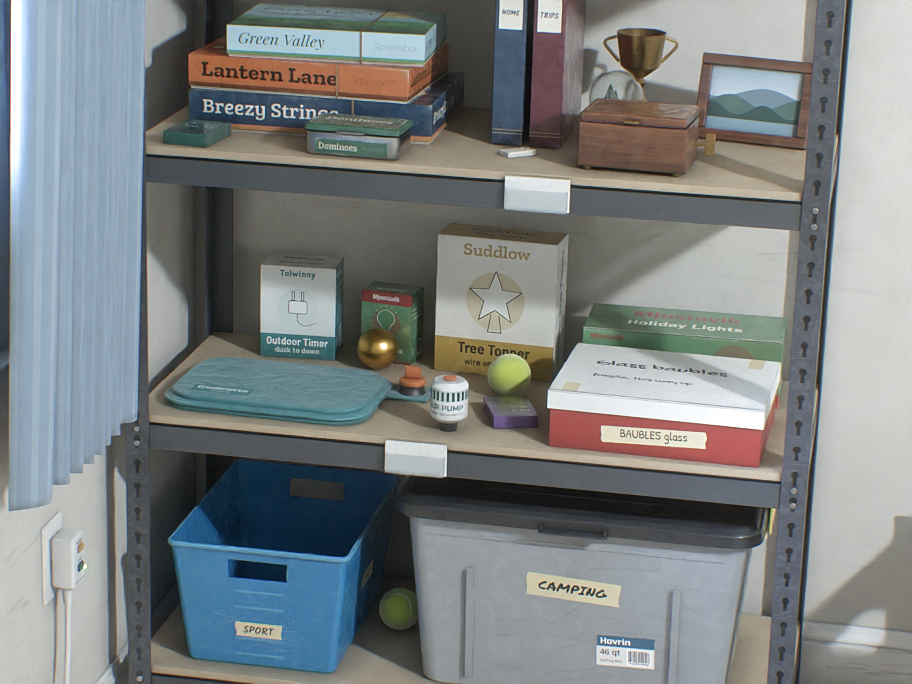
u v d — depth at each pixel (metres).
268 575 3.831
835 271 3.621
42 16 2.722
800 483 3.230
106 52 2.916
